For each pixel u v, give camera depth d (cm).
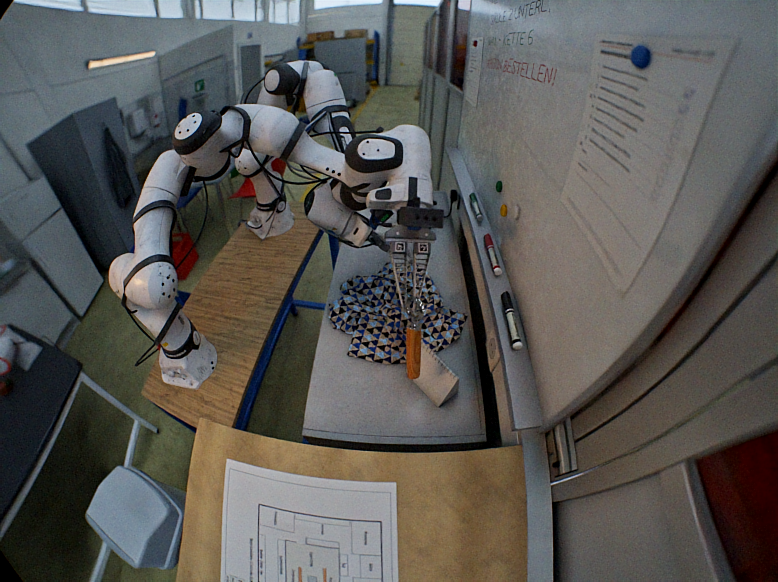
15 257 85.2
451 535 31.3
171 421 118.6
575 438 36.1
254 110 46.9
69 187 118.4
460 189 92.4
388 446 62.6
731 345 11.1
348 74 595.1
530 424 41.4
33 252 87.6
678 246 16.5
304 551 27.5
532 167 50.2
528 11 34.0
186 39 243.0
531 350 50.5
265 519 30.5
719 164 9.7
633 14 12.1
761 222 8.1
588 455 31.1
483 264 67.0
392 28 759.6
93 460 76.1
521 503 34.4
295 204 123.5
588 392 30.1
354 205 72.4
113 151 128.5
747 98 5.8
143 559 28.6
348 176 58.3
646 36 12.0
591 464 29.5
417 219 47.4
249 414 123.2
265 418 134.1
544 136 43.3
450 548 29.5
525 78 45.8
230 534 26.4
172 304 52.7
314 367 73.8
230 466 36.1
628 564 13.5
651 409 21.0
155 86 231.5
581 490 29.2
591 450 30.8
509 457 40.9
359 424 63.8
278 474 37.0
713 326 14.0
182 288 194.1
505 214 66.3
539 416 42.3
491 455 41.4
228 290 86.6
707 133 10.0
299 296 195.6
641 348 21.7
